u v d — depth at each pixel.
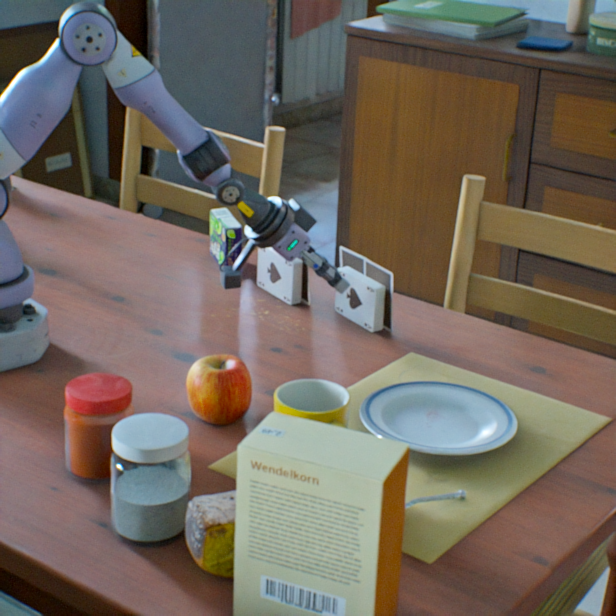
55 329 1.708
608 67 2.871
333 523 1.073
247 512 1.104
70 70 1.507
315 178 4.970
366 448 1.089
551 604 1.705
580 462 1.436
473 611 1.173
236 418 1.476
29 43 4.312
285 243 1.653
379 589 1.091
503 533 1.294
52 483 1.347
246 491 1.097
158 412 1.502
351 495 1.056
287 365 1.634
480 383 1.603
